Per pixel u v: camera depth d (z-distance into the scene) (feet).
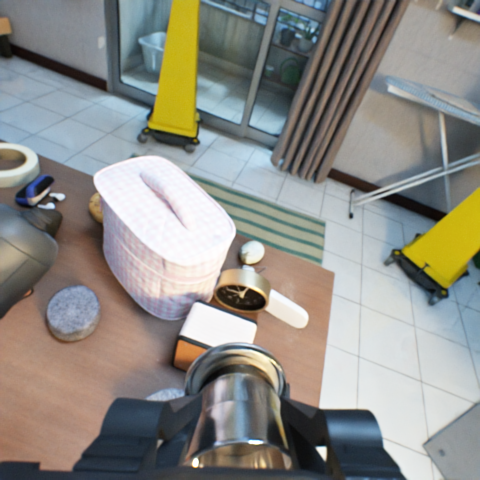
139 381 1.368
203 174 6.689
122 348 1.446
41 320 1.439
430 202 7.662
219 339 1.278
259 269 1.998
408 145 6.958
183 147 7.219
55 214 1.741
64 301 1.424
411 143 6.913
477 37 5.489
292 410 0.512
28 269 0.425
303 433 0.449
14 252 0.405
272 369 0.788
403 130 6.789
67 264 1.672
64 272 1.636
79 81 8.140
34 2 7.223
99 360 1.385
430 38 5.672
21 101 6.844
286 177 7.457
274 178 7.292
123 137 6.887
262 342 1.651
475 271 6.800
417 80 6.134
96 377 1.335
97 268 1.703
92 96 7.777
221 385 0.654
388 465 0.321
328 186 7.670
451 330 5.397
